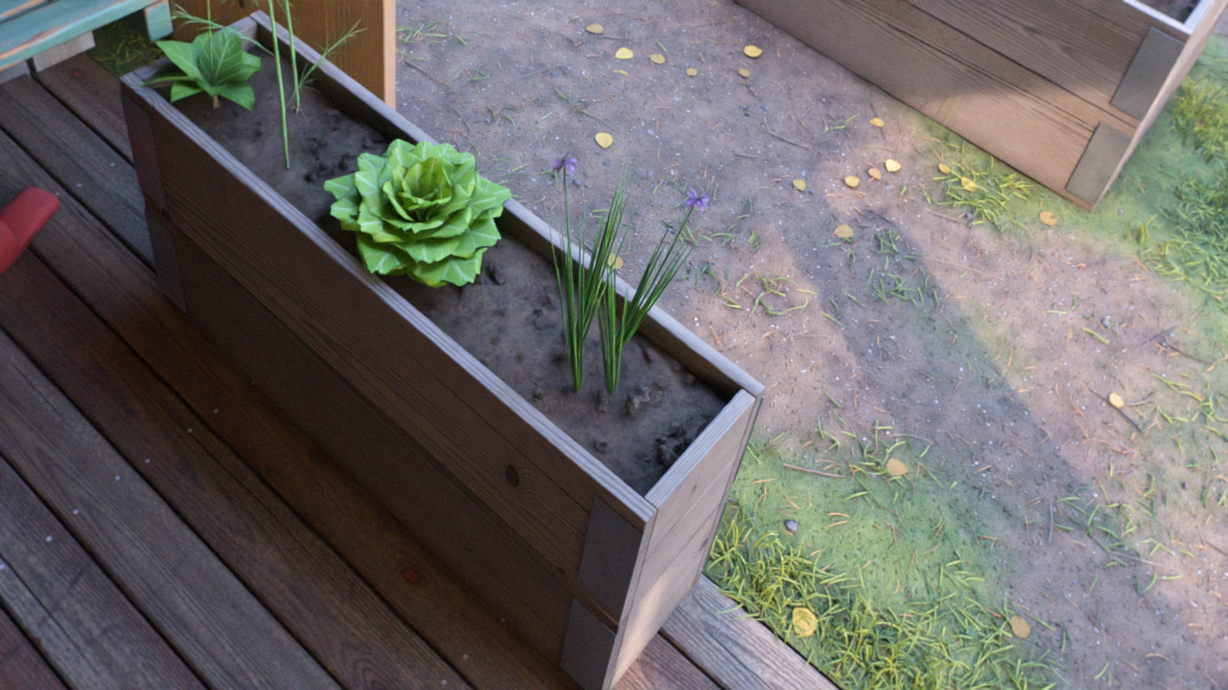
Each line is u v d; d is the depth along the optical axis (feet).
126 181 6.544
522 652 4.963
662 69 8.055
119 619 4.802
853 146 7.779
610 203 7.026
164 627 4.807
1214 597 5.682
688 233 6.923
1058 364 6.627
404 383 4.589
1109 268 7.292
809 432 6.046
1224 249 7.575
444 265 4.483
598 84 7.820
